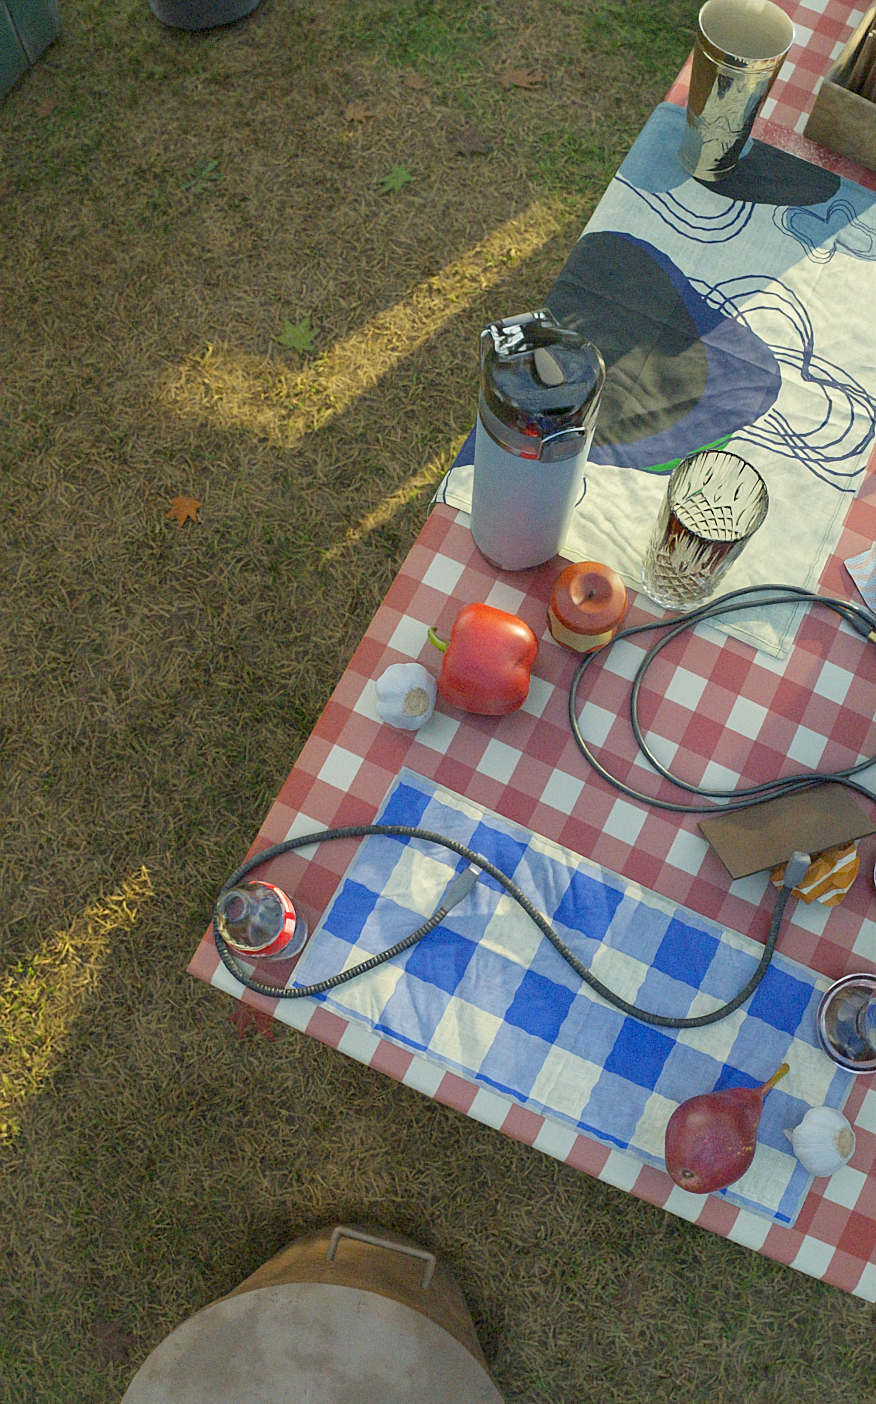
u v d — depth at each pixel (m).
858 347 1.018
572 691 0.928
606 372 1.003
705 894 0.897
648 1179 0.844
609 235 1.038
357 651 0.942
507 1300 1.645
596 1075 0.861
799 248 1.042
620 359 1.007
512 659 0.866
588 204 2.101
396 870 0.895
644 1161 0.846
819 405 1.001
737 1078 0.862
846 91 1.004
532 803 0.911
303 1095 1.707
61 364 1.998
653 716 0.930
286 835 0.900
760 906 0.895
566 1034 0.868
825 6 1.126
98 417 1.968
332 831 0.895
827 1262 0.831
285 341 2.012
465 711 0.927
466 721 0.925
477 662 0.859
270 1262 1.485
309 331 2.018
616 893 0.894
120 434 1.963
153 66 2.167
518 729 0.925
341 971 0.875
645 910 0.892
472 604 0.882
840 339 1.019
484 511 0.870
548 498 0.818
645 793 0.915
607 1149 0.849
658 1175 0.845
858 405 1.002
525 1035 0.867
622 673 0.938
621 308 1.019
